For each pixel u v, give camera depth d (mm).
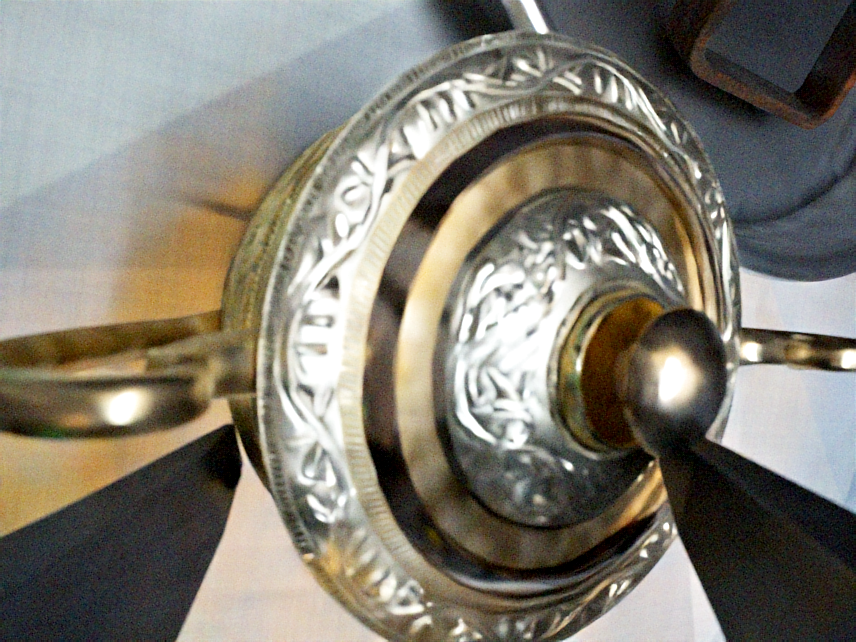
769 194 295
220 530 119
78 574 82
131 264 161
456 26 203
